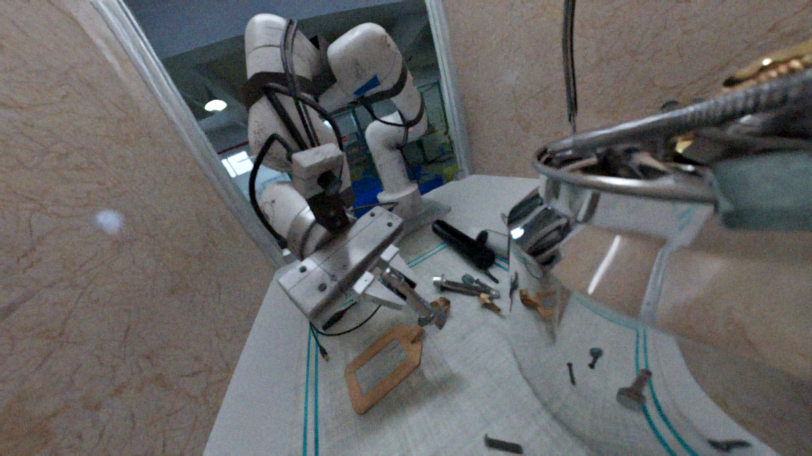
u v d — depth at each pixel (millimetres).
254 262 458
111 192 201
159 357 181
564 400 104
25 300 116
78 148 181
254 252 479
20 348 108
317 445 156
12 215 125
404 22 3506
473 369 172
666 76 226
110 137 222
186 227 300
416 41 3652
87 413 119
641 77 247
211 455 168
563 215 86
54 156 159
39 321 117
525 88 415
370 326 260
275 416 189
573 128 133
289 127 174
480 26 434
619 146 83
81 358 128
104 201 190
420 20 3132
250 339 315
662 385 56
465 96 582
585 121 341
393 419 158
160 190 276
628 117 282
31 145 148
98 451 117
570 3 95
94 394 126
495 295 228
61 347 121
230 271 361
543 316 97
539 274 90
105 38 264
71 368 121
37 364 111
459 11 460
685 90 217
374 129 431
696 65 202
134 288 187
